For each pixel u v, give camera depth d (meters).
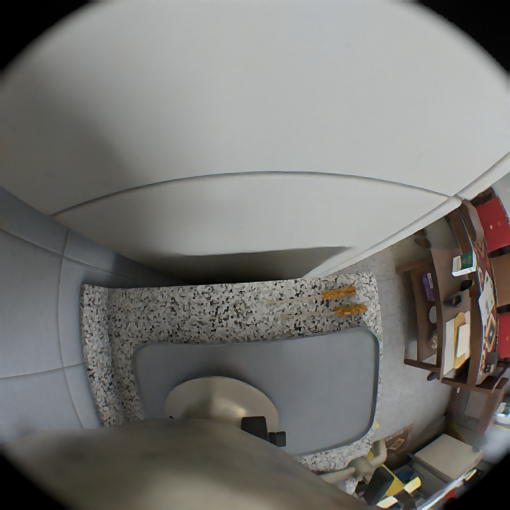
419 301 1.021
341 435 0.224
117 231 0.208
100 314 0.267
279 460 0.068
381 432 0.825
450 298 0.699
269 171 0.140
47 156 0.061
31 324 0.118
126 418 0.224
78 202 0.128
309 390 0.261
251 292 0.312
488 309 0.679
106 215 0.165
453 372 0.928
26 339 0.101
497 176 0.070
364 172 0.134
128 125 0.072
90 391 0.185
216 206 0.186
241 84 0.061
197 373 0.268
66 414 0.105
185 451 0.054
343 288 0.303
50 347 0.141
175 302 0.305
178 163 0.117
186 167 0.123
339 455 0.206
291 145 0.109
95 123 0.060
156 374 0.263
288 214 0.215
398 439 0.757
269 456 0.070
